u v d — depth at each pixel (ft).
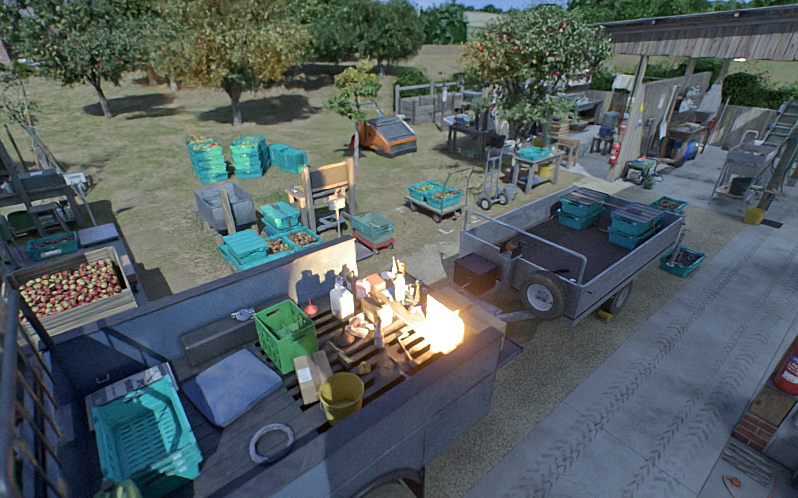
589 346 14.055
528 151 26.742
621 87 41.704
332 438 6.141
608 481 9.863
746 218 22.769
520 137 27.695
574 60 22.930
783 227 22.326
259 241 17.200
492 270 13.584
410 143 35.120
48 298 13.009
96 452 7.633
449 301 10.420
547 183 28.739
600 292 12.953
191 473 7.052
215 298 9.845
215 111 52.180
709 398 12.060
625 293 15.568
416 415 7.168
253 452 7.498
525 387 12.449
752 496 9.541
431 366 7.441
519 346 10.193
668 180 29.198
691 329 14.813
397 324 10.888
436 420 7.763
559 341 14.265
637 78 25.495
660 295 16.699
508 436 10.960
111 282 13.906
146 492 6.578
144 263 19.032
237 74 39.074
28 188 20.323
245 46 38.235
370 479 7.050
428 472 10.081
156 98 59.241
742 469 10.063
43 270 14.312
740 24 20.973
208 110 52.808
